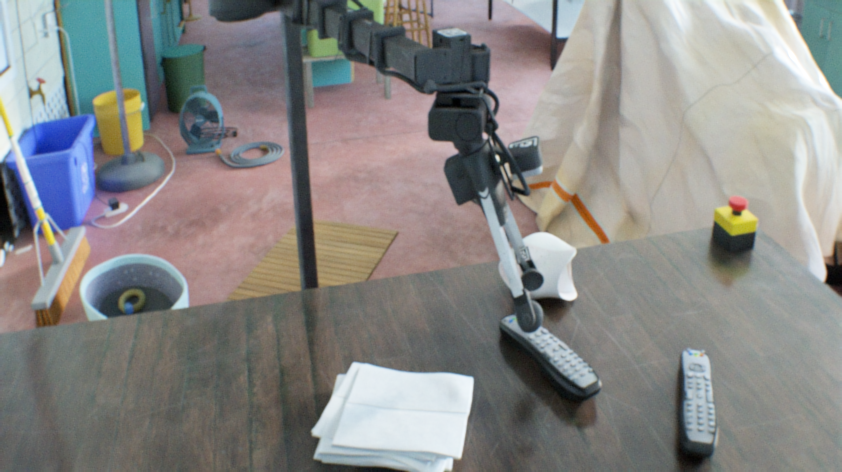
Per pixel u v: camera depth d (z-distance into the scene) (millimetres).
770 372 1078
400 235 3228
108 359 1122
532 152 965
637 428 987
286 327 1206
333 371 1106
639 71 2862
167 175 3851
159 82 4934
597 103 3044
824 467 897
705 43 2680
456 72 918
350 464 937
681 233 1474
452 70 914
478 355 1138
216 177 3810
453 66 912
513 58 5751
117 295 2739
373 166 3895
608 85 3127
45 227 2741
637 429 985
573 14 6022
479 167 980
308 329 1201
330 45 4668
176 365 1113
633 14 2863
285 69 1526
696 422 937
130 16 4227
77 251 2982
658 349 1140
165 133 4427
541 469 927
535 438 977
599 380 1025
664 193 2772
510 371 1103
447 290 1301
